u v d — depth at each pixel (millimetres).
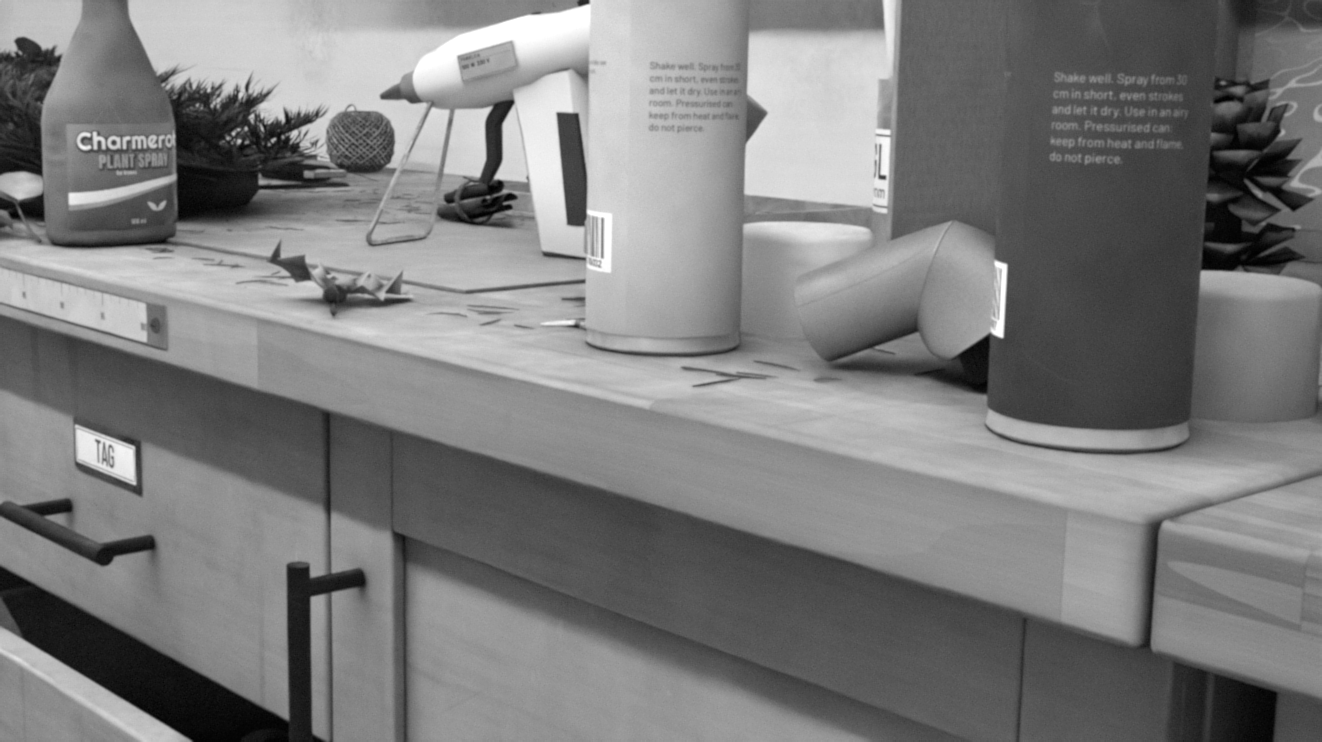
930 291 673
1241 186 941
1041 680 558
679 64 710
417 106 1842
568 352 736
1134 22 541
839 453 571
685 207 720
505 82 1049
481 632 792
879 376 696
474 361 714
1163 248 556
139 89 1085
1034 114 560
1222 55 1114
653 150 716
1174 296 562
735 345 750
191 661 984
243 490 921
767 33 1468
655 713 710
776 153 1475
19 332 1110
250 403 906
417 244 1113
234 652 946
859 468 565
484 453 712
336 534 858
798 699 650
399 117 1868
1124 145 548
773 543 598
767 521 598
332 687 882
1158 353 562
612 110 721
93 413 1043
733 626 659
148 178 1093
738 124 731
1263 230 971
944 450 565
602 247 734
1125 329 558
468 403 716
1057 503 511
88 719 946
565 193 1045
